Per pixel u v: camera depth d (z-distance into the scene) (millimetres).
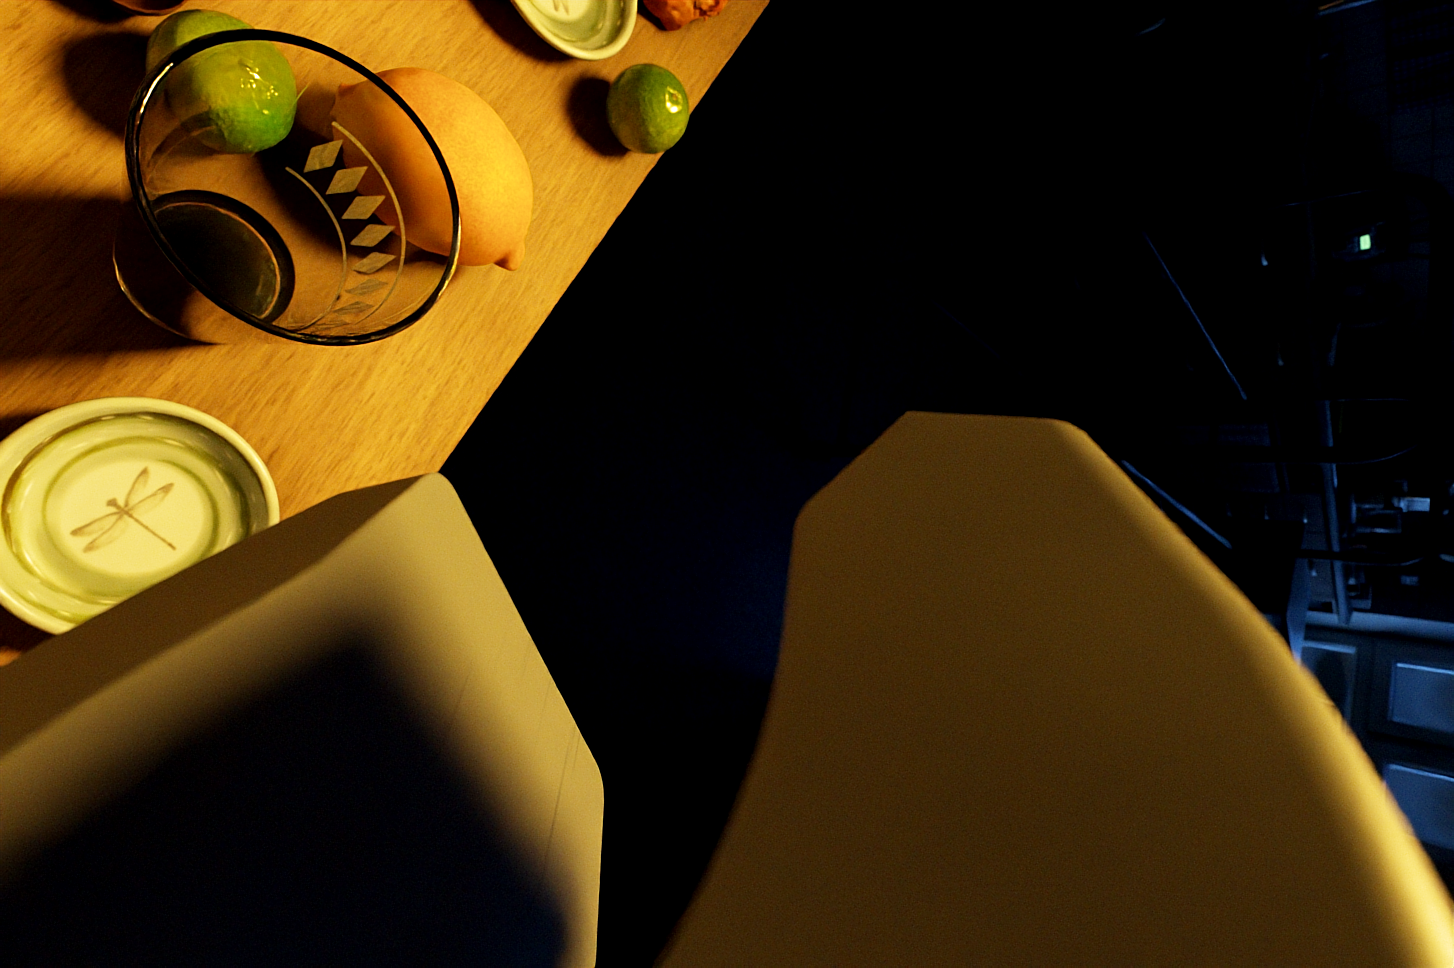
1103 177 2254
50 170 288
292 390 351
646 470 1626
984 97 2202
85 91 294
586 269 1493
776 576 1957
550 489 1454
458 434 410
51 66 287
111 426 294
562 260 453
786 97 1907
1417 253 2617
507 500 1389
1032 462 57
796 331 1975
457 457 1316
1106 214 2352
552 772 100
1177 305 2524
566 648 1496
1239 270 2320
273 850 59
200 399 325
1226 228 2225
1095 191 2303
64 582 288
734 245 1793
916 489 55
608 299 1535
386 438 382
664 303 1643
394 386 384
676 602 1706
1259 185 2080
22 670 55
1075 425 1524
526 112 432
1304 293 2272
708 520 1769
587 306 1498
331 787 64
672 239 1652
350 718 65
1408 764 3511
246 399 337
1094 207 2350
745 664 1884
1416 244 2593
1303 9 2051
